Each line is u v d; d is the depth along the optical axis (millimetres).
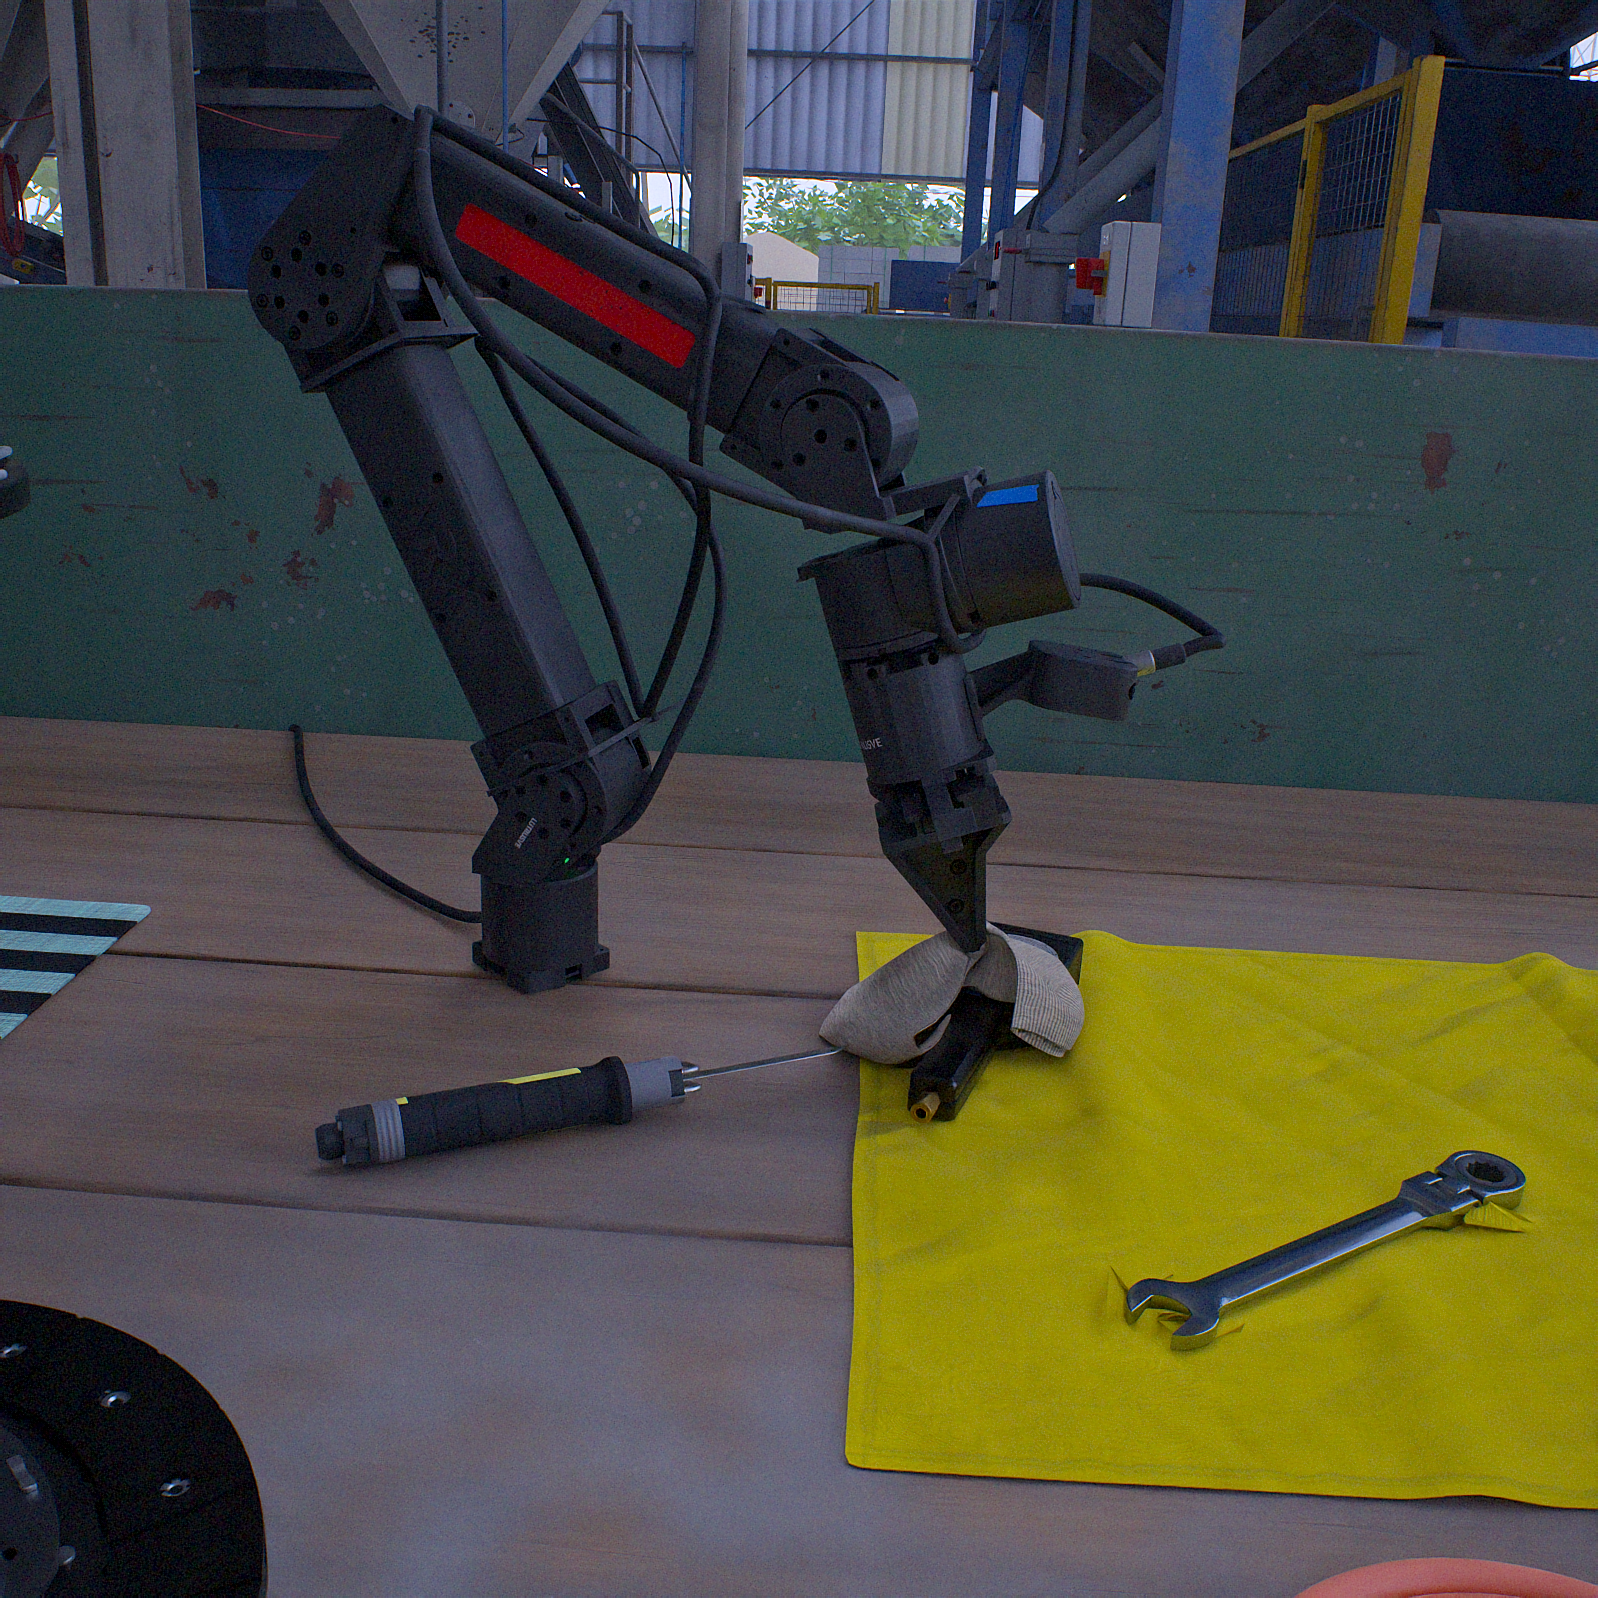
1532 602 1106
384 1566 406
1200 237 2876
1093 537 1105
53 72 7692
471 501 691
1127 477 1090
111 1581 374
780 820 1024
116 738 1136
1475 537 1092
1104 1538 428
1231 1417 476
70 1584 377
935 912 702
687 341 638
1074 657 662
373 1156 581
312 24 9155
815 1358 499
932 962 713
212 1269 528
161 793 1018
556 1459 449
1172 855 992
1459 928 891
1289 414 1070
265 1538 413
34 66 8547
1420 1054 727
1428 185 3432
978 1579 412
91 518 1132
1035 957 731
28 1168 581
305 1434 453
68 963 752
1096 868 965
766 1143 628
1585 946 872
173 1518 397
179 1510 398
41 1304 503
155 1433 425
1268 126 5831
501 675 709
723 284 8289
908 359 1069
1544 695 1129
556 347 1077
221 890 860
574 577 1132
